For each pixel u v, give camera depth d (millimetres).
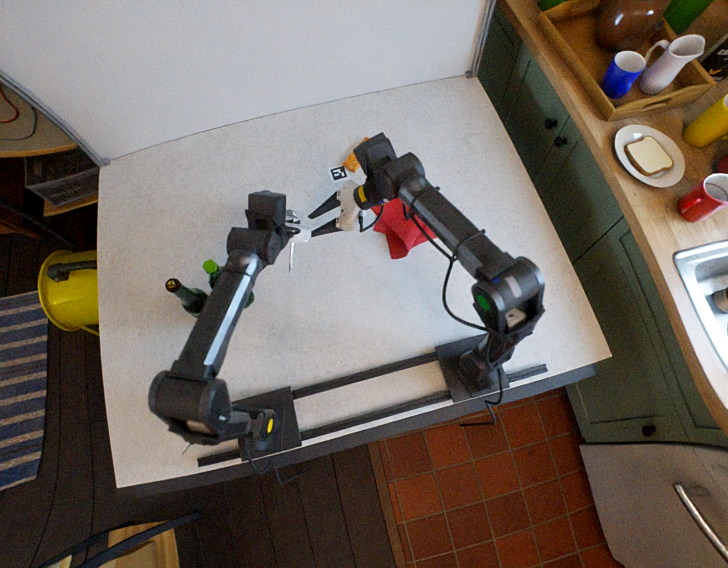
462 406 930
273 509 1513
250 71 1055
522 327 584
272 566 1438
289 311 1010
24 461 1567
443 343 977
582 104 1009
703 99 1014
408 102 1231
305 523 1495
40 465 1564
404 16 1010
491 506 1505
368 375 933
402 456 1574
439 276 1036
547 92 1193
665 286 843
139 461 890
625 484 1174
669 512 1006
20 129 1203
